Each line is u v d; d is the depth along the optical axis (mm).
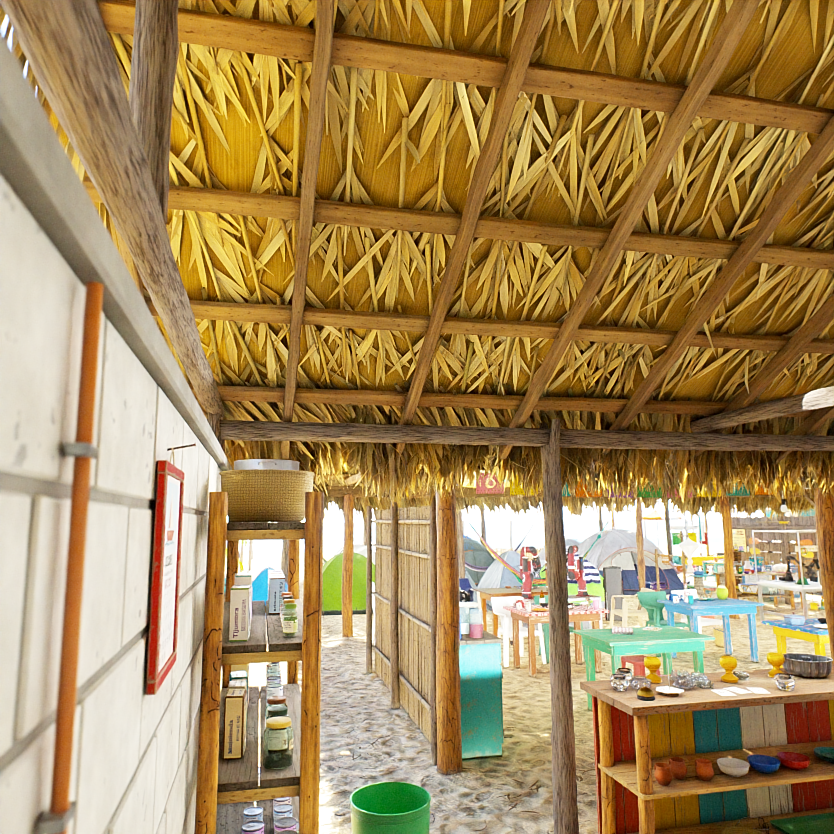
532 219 2966
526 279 3242
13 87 406
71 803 590
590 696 6518
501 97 2347
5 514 483
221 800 1889
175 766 1560
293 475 2223
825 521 5952
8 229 473
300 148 2564
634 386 4085
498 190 2800
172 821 1524
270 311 3111
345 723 6177
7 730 498
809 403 3461
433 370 3684
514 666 8456
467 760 5196
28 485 542
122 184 1125
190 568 1784
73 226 552
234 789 1902
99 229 622
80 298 660
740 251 3089
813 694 3353
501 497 12024
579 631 6650
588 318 3532
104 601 794
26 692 533
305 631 1960
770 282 3427
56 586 604
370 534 8487
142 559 1052
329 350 3498
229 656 1951
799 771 3378
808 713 3844
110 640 831
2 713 487
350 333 3371
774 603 14040
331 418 3882
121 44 2152
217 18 2089
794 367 4077
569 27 2286
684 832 3499
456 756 4882
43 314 551
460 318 3329
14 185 480
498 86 2365
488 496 11551
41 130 458
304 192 2521
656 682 3571
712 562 19713
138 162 1104
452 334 3472
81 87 876
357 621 12504
